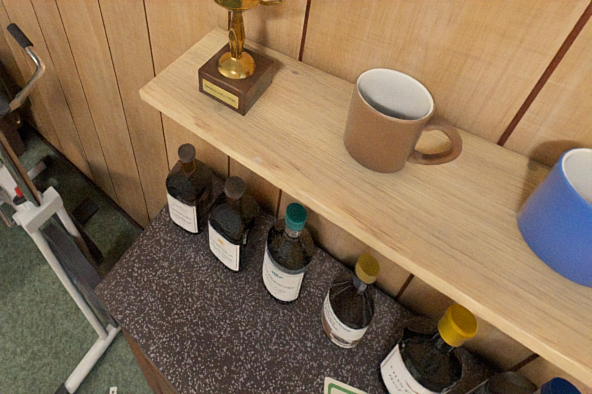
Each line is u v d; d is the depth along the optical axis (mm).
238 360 622
